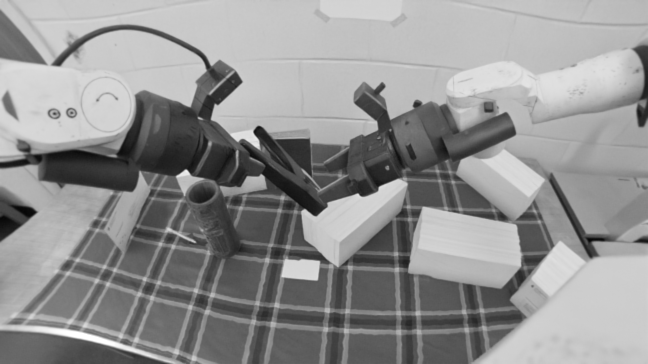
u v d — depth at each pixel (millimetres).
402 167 427
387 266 681
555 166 1000
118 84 214
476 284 628
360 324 578
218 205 586
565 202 826
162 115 274
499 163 785
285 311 600
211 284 637
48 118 165
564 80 295
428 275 651
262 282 651
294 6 730
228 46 820
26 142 156
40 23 769
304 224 692
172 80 906
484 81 341
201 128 339
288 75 877
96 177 229
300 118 981
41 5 731
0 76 146
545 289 496
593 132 870
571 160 969
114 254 677
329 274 668
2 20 1391
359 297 625
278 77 884
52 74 167
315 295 629
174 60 854
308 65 850
